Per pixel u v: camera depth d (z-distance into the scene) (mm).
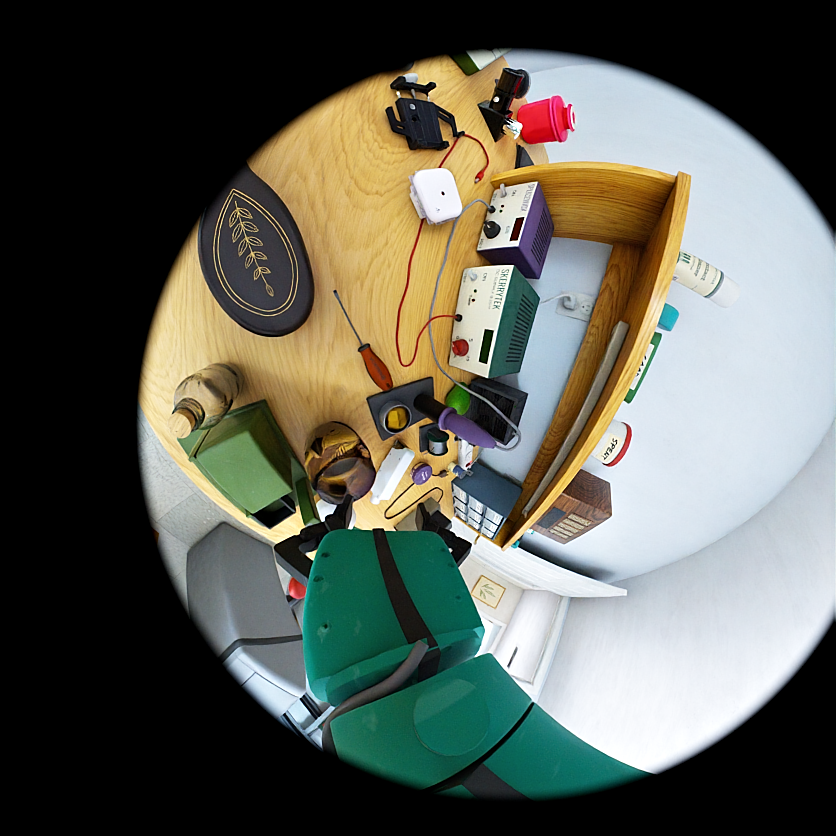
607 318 252
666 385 263
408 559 65
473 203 98
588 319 292
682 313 178
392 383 178
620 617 418
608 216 107
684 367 223
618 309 232
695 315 162
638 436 345
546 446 460
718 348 157
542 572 710
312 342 72
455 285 195
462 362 265
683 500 318
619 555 555
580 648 405
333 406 119
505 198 105
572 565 788
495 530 581
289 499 66
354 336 112
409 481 312
